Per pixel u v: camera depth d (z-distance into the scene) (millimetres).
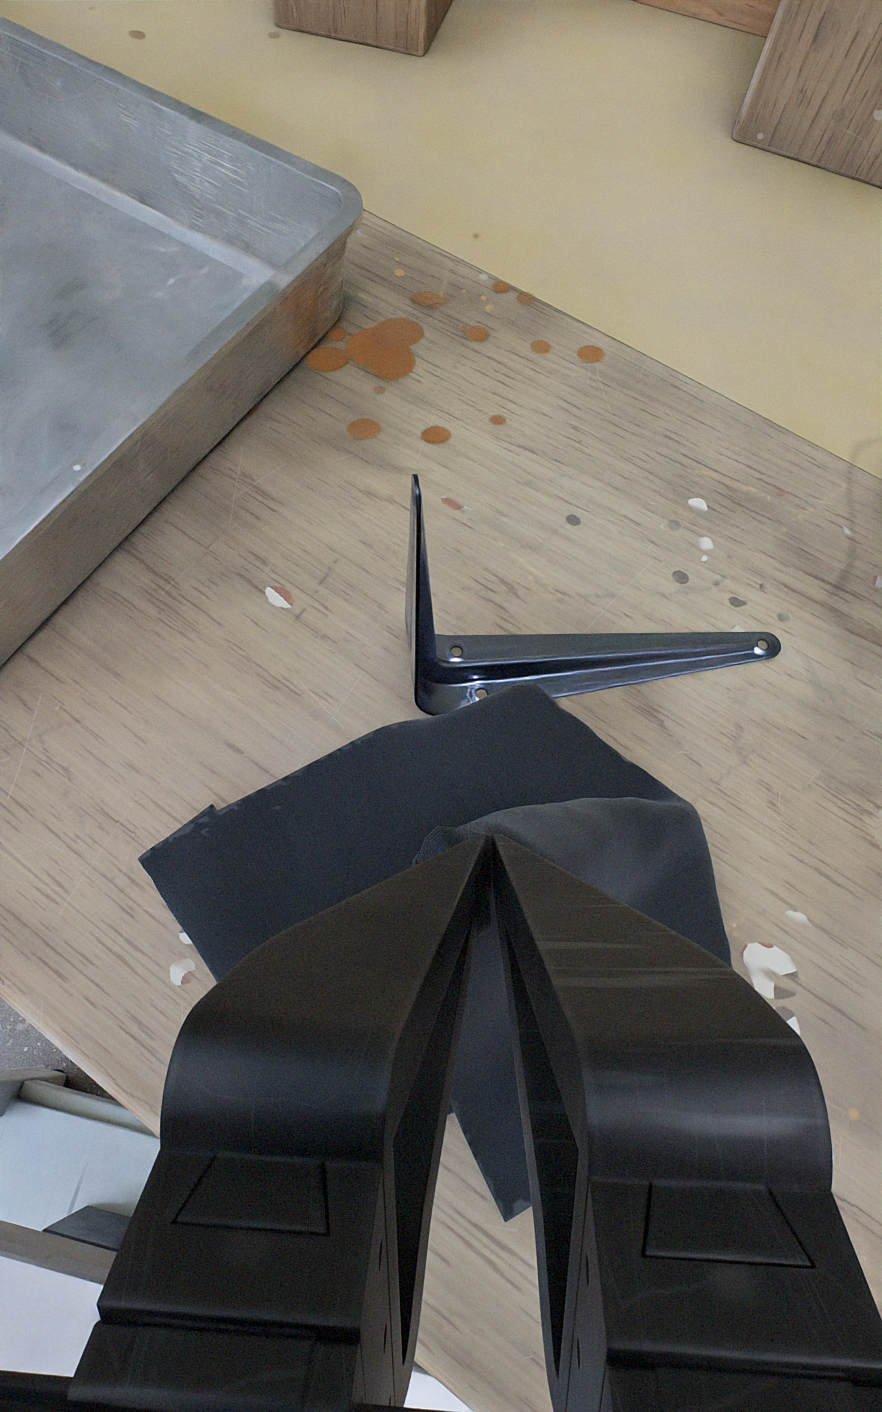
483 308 327
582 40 403
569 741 242
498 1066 205
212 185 310
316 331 305
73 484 226
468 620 269
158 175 322
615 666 263
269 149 286
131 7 403
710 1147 64
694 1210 62
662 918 220
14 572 232
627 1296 57
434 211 349
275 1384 53
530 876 116
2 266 326
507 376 312
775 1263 58
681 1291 57
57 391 301
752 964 228
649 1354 54
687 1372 53
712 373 316
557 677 261
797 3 322
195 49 391
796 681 264
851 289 337
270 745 250
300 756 249
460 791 240
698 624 271
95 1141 753
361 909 100
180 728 251
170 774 245
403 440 298
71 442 292
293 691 257
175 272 327
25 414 296
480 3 413
